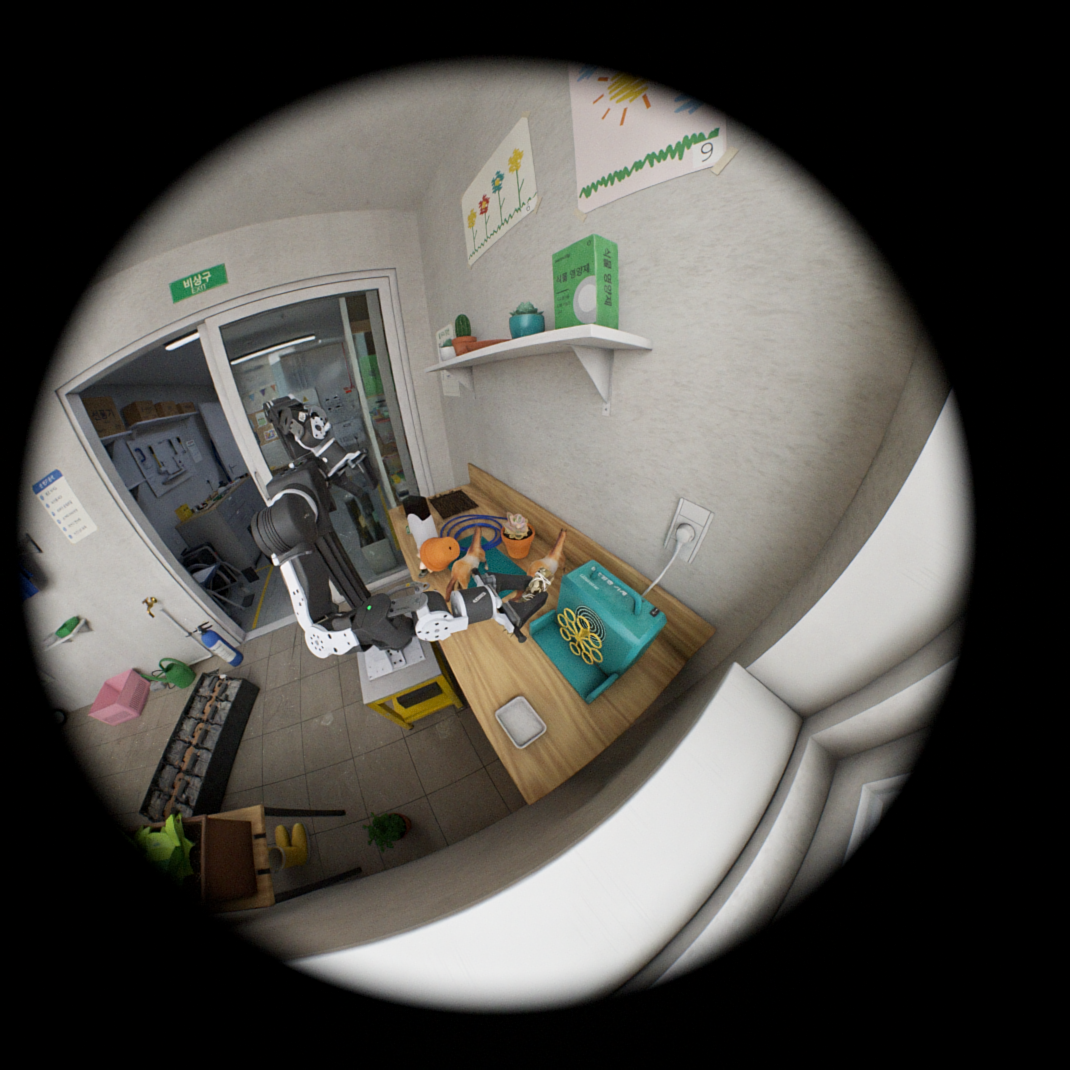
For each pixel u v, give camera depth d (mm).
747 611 329
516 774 330
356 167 334
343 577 610
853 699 94
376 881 325
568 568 753
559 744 366
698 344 262
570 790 476
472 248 557
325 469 608
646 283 272
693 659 466
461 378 918
